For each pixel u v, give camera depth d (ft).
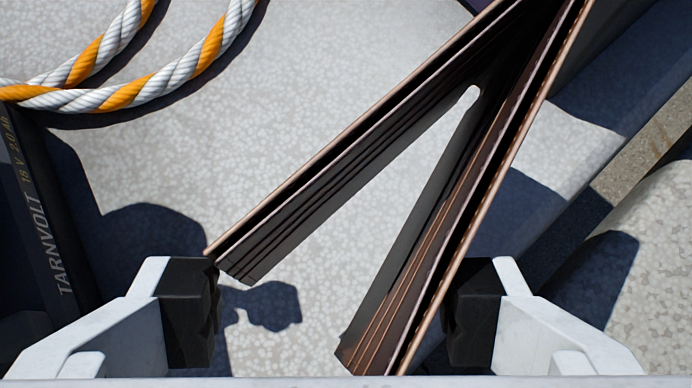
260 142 0.921
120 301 0.368
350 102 0.930
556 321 0.354
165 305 0.378
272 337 0.858
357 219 0.890
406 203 0.893
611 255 0.870
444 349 3.190
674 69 0.926
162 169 0.917
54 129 0.936
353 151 0.403
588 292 0.857
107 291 0.879
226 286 0.875
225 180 0.910
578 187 0.897
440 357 3.182
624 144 0.923
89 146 0.928
